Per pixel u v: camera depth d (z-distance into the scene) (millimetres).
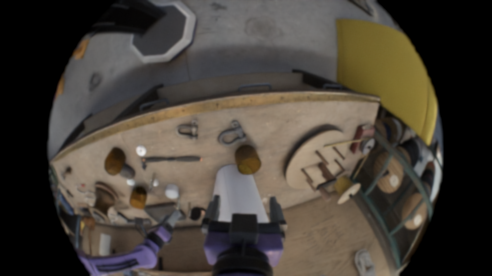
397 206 697
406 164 453
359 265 443
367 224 676
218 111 423
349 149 685
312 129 544
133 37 562
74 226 479
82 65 523
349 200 865
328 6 780
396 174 594
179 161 482
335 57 1190
